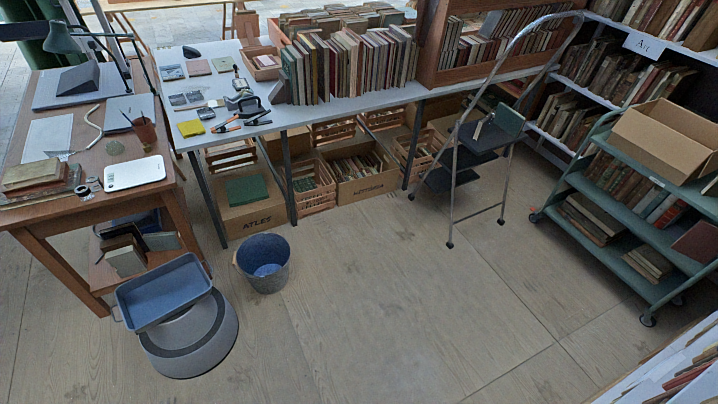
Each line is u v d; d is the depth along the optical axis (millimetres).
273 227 2243
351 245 2177
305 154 2794
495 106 3017
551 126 2514
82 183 1374
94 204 1312
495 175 2734
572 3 2126
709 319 1552
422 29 1878
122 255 1600
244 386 1582
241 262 1834
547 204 2210
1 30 1414
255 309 1846
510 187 2642
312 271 2029
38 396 1512
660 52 1790
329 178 2283
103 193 1342
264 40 2361
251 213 2062
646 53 1844
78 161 1464
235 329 1713
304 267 2045
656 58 1812
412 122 3048
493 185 2648
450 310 1901
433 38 1820
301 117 1717
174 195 1481
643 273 1912
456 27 1849
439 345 1762
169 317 1374
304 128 2693
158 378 1587
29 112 1695
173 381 1582
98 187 1363
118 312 1795
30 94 1809
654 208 1763
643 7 1821
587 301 1985
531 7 1992
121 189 1342
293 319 1818
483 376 1667
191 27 4535
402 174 2670
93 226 1891
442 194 2548
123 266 1645
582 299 1992
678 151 1533
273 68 1933
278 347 1713
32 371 1580
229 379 1600
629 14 1883
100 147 1536
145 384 1567
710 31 1623
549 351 1769
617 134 1752
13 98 3144
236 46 2268
